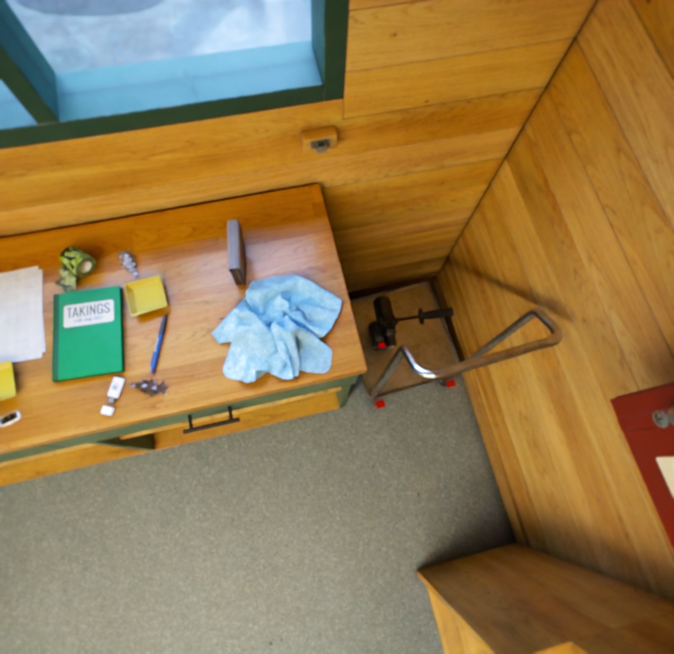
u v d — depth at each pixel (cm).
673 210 76.6
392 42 81.2
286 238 107.8
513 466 161.8
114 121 83.4
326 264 106.2
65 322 97.4
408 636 159.4
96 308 98.7
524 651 88.3
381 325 152.6
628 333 92.6
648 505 97.6
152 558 163.3
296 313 98.7
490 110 104.6
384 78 88.5
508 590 122.5
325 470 175.6
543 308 121.4
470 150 117.6
